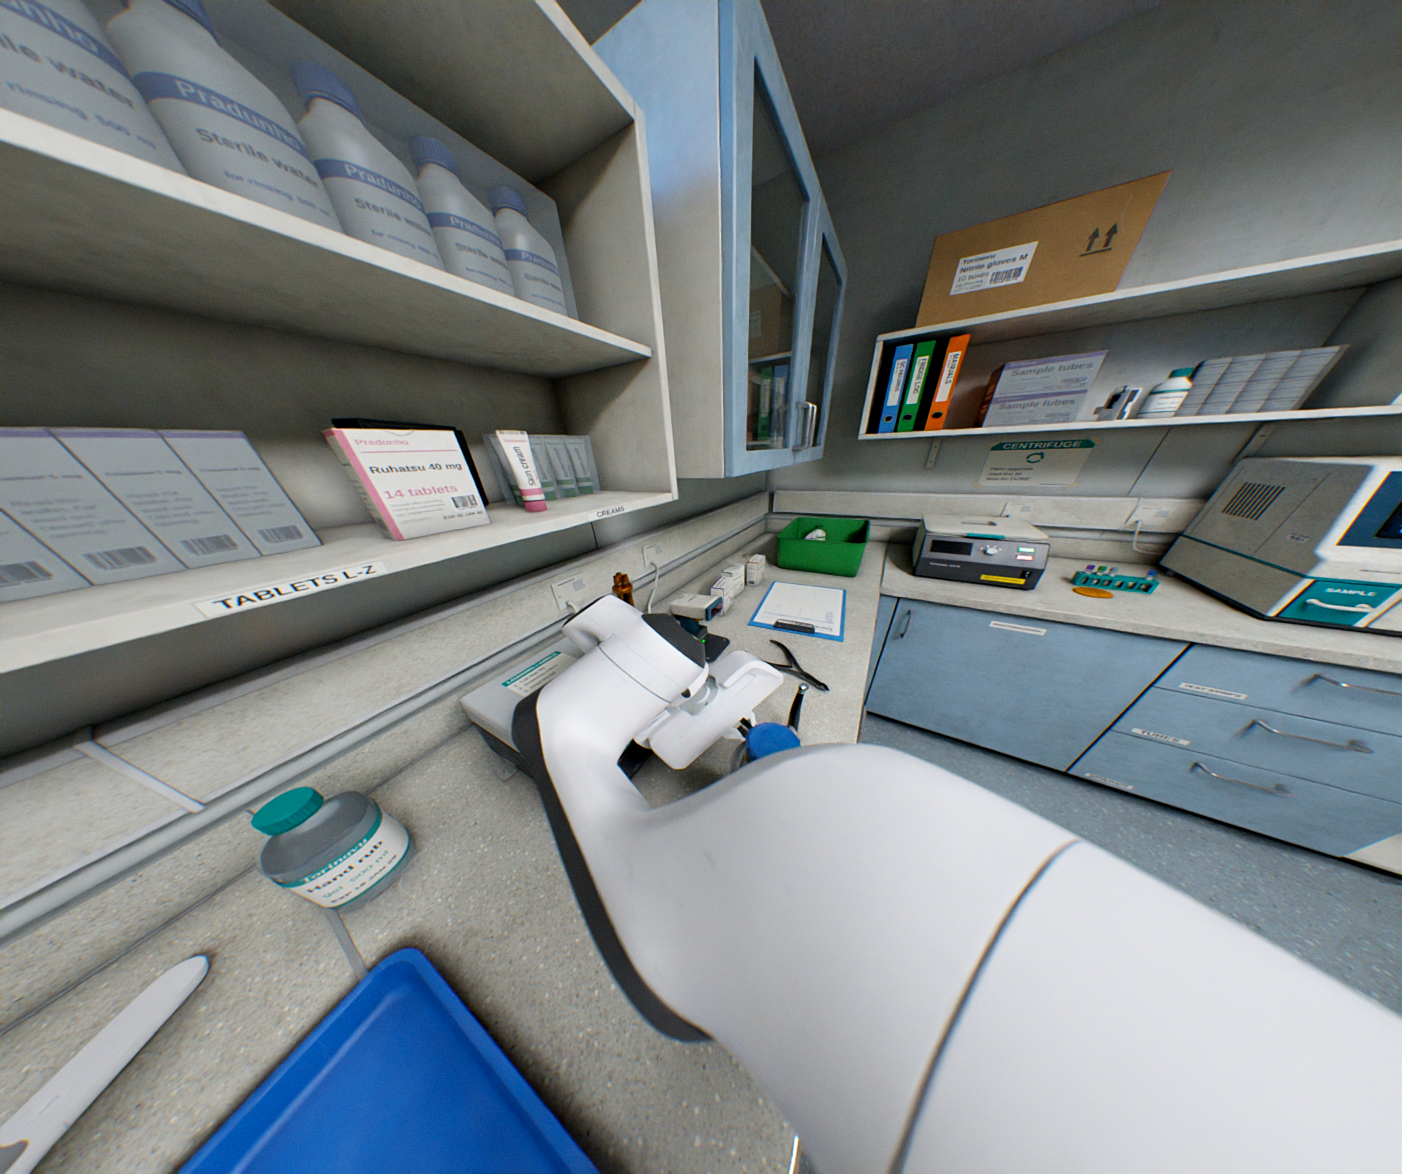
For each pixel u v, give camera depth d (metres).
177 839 0.336
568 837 0.155
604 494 0.572
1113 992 0.055
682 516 1.040
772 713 0.568
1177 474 1.011
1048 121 0.842
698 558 1.175
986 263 0.833
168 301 0.254
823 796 0.101
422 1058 0.253
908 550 1.384
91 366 0.250
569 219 0.426
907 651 1.140
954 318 0.905
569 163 0.394
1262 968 0.058
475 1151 0.218
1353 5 0.635
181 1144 0.225
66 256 0.197
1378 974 0.710
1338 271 0.669
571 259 0.449
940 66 0.818
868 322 1.192
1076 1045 0.051
